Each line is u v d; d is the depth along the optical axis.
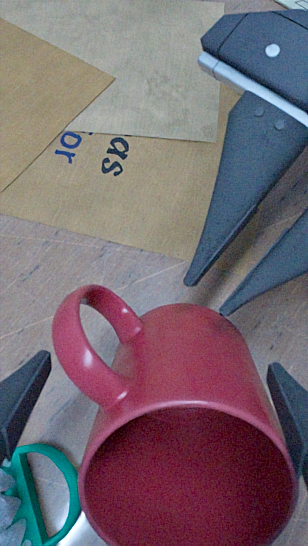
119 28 0.391
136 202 0.322
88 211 0.319
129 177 0.330
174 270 0.302
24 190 0.326
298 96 0.158
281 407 0.137
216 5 0.404
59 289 0.297
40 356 0.154
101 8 0.403
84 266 0.303
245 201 0.169
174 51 0.379
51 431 0.262
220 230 0.172
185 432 0.232
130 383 0.150
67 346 0.146
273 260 0.164
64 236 0.312
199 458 0.210
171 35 0.387
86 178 0.330
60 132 0.344
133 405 0.135
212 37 0.172
